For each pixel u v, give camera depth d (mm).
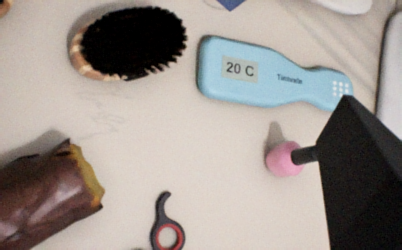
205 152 567
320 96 615
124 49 513
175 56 534
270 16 623
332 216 81
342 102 80
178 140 558
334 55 651
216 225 560
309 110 625
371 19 684
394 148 72
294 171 568
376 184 72
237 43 585
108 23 511
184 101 567
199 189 559
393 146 73
